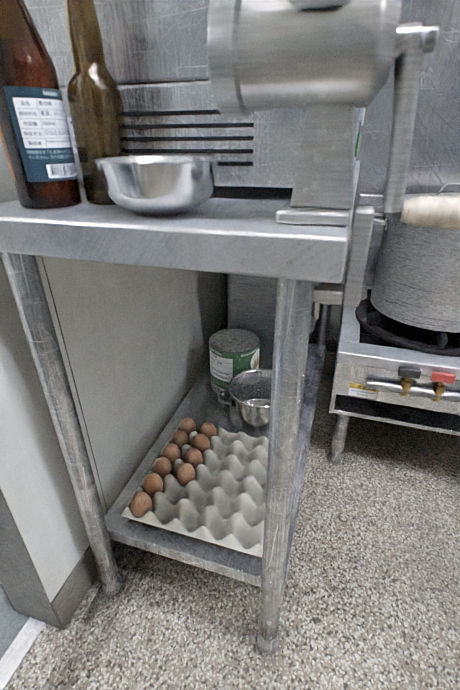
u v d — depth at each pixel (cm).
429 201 33.7
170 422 105.6
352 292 38.8
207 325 135.9
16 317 54.7
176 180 35.9
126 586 83.8
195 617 78.3
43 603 73.2
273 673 70.3
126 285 81.2
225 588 83.1
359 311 110.6
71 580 76.5
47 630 76.8
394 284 94.5
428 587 83.1
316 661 71.8
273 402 44.5
